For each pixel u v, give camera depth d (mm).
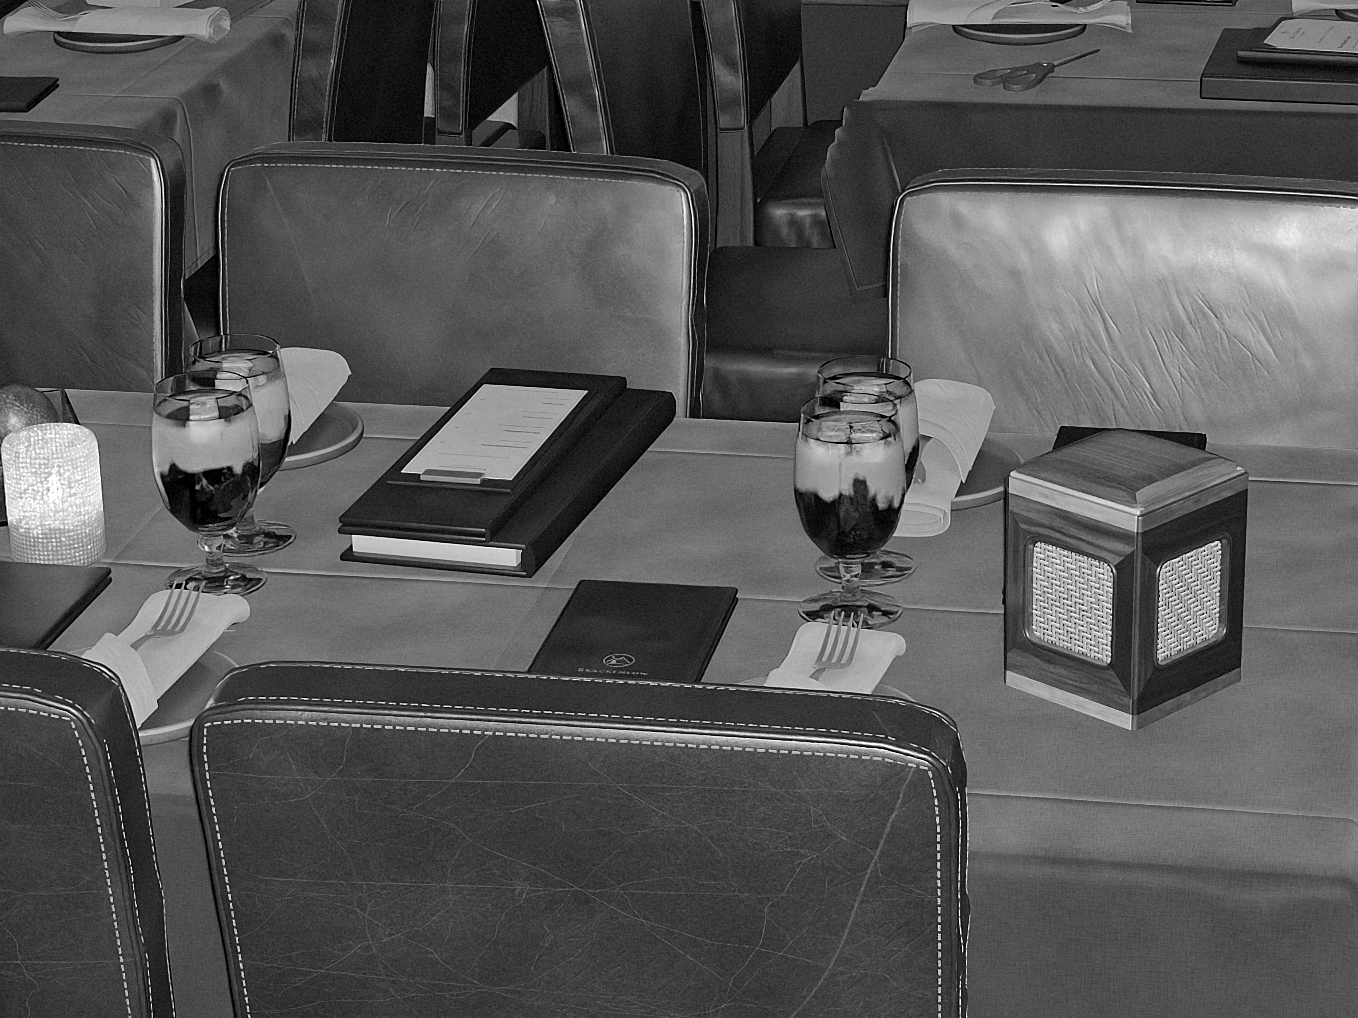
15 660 2084
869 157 4042
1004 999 2247
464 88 4653
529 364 3144
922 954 2034
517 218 3121
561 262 3117
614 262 3105
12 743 2065
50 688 2057
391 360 3175
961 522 2769
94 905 2126
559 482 2792
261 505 2839
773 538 2745
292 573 2697
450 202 3135
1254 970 2204
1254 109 3974
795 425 2994
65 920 2134
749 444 2951
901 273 3058
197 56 4333
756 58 4686
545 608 2619
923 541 2732
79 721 2051
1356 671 2477
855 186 4059
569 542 2746
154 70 4268
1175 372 3019
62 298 3270
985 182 3034
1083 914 2212
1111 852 2217
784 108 5070
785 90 5060
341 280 3173
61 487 2685
